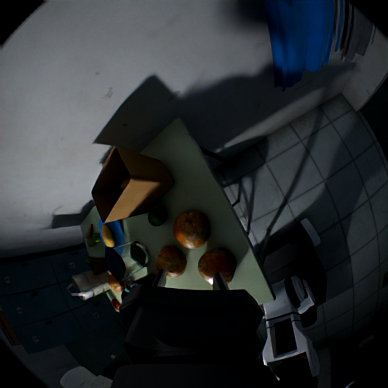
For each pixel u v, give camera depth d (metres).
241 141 0.893
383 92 0.354
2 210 0.247
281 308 0.380
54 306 0.705
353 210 0.693
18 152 0.194
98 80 0.216
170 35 0.192
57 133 0.259
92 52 0.149
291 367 0.173
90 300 1.082
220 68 0.329
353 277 0.633
